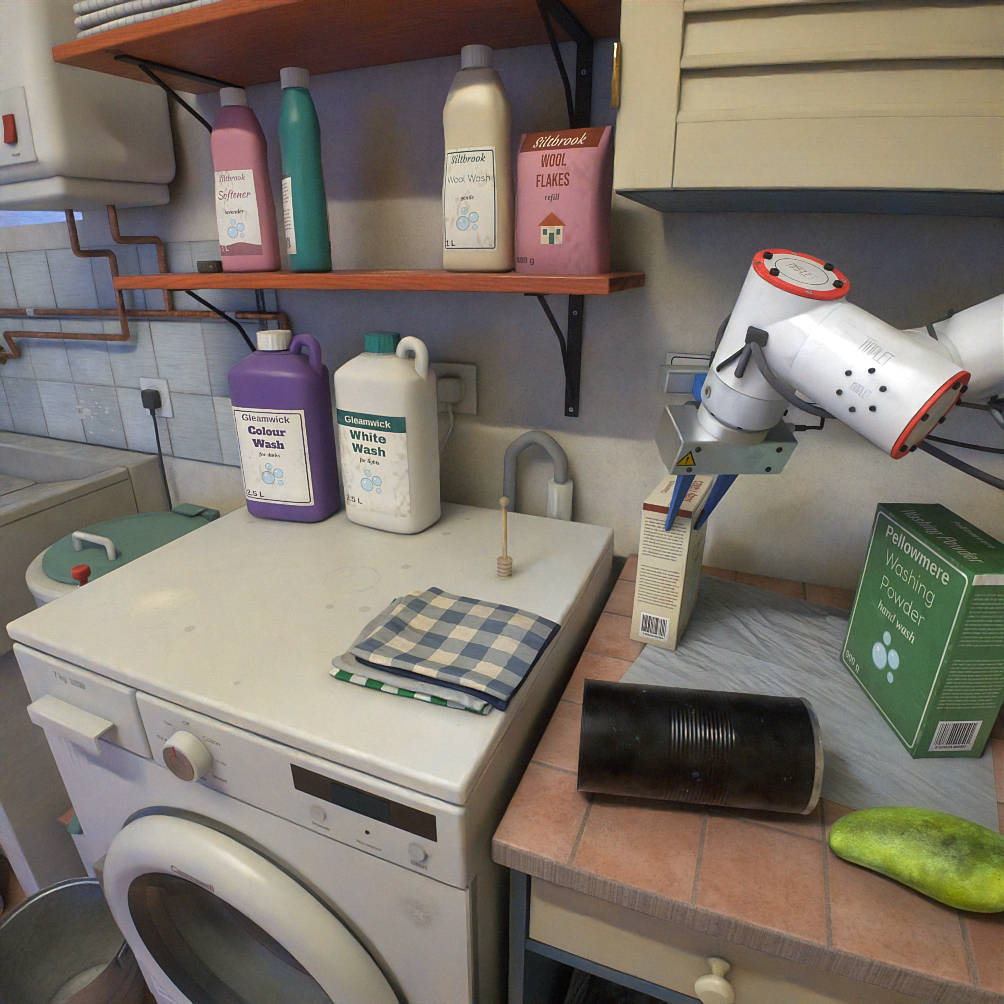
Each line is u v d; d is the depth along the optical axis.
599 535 0.935
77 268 1.297
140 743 0.661
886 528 0.659
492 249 0.790
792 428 0.624
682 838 0.524
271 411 0.911
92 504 1.261
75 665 0.671
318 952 0.604
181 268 1.188
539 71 0.841
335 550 0.888
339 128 0.977
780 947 0.447
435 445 0.929
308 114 0.804
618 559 1.054
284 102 0.807
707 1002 0.504
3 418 1.589
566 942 0.595
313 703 0.584
